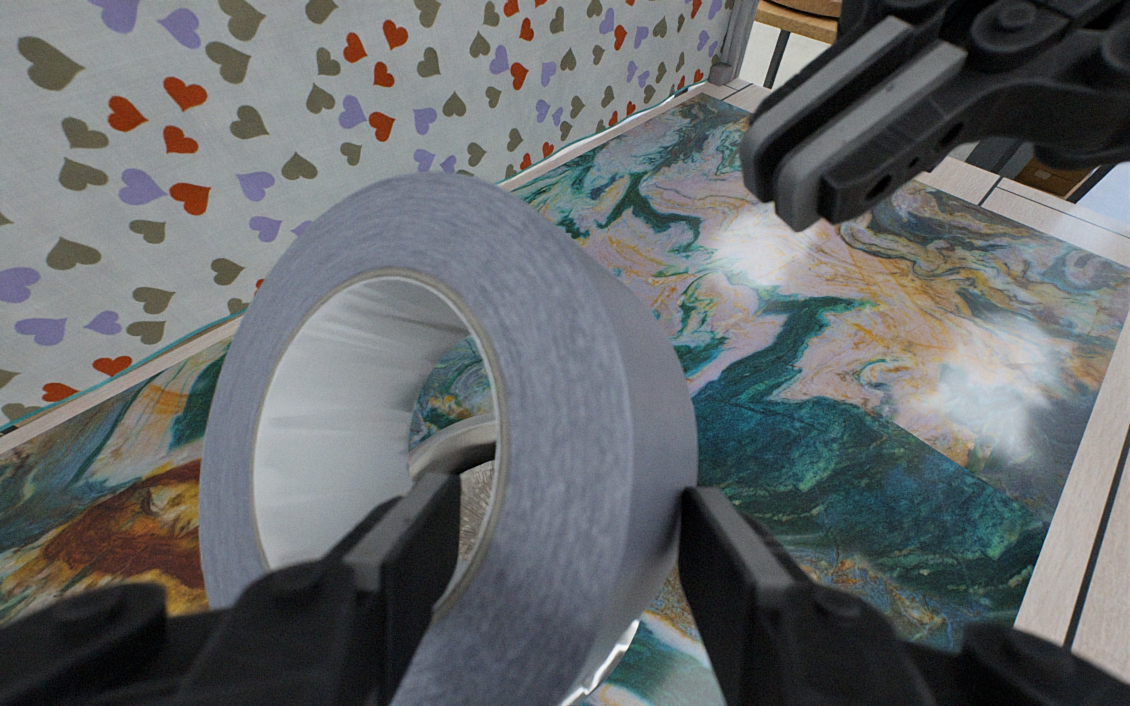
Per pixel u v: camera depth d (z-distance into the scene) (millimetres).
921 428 394
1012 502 355
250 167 399
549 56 551
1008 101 85
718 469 369
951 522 345
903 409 405
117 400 402
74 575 316
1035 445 385
